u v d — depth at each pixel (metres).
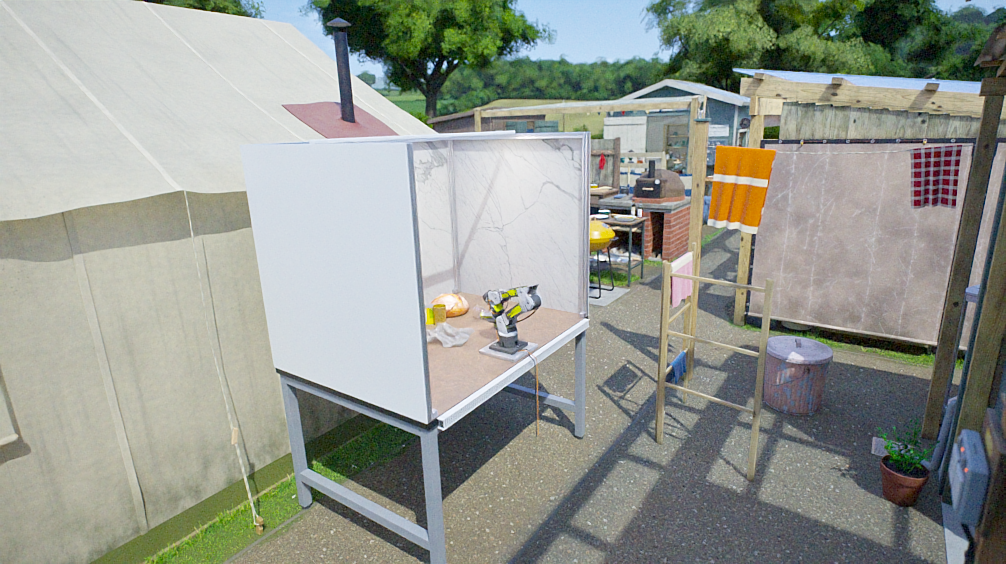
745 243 4.829
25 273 1.967
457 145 3.371
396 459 3.157
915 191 2.959
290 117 3.289
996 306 2.373
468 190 3.405
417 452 3.219
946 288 4.064
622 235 8.248
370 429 3.459
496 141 3.201
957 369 4.046
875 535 2.476
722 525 2.566
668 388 3.894
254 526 2.648
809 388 3.418
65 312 2.086
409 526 2.309
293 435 2.642
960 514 1.277
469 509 2.726
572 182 2.983
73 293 2.104
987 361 2.436
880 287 4.306
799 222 4.535
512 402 3.765
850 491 2.771
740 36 16.670
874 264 4.294
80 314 2.130
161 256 2.333
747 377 4.022
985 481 1.232
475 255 3.496
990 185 3.789
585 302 3.079
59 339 2.078
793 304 4.707
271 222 2.297
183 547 2.523
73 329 2.113
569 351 4.579
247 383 2.747
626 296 5.972
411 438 3.362
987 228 3.850
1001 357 2.413
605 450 3.181
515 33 27.867
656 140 15.328
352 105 3.437
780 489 2.802
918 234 4.088
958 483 1.282
